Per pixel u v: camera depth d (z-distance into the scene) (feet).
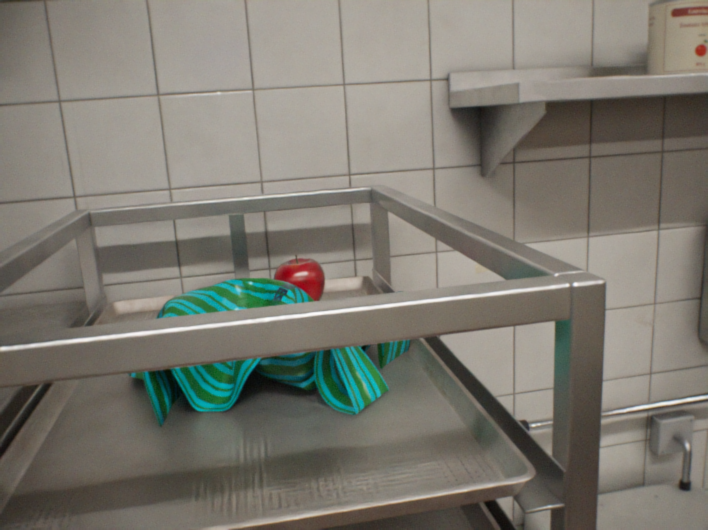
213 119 3.335
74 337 1.146
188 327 1.173
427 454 1.660
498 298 1.273
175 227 3.424
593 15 3.588
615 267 3.968
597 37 3.616
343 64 3.399
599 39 3.621
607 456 4.279
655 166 3.863
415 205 2.486
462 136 3.599
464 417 1.834
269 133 3.405
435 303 1.250
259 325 1.194
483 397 1.870
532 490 1.482
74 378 1.154
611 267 3.963
